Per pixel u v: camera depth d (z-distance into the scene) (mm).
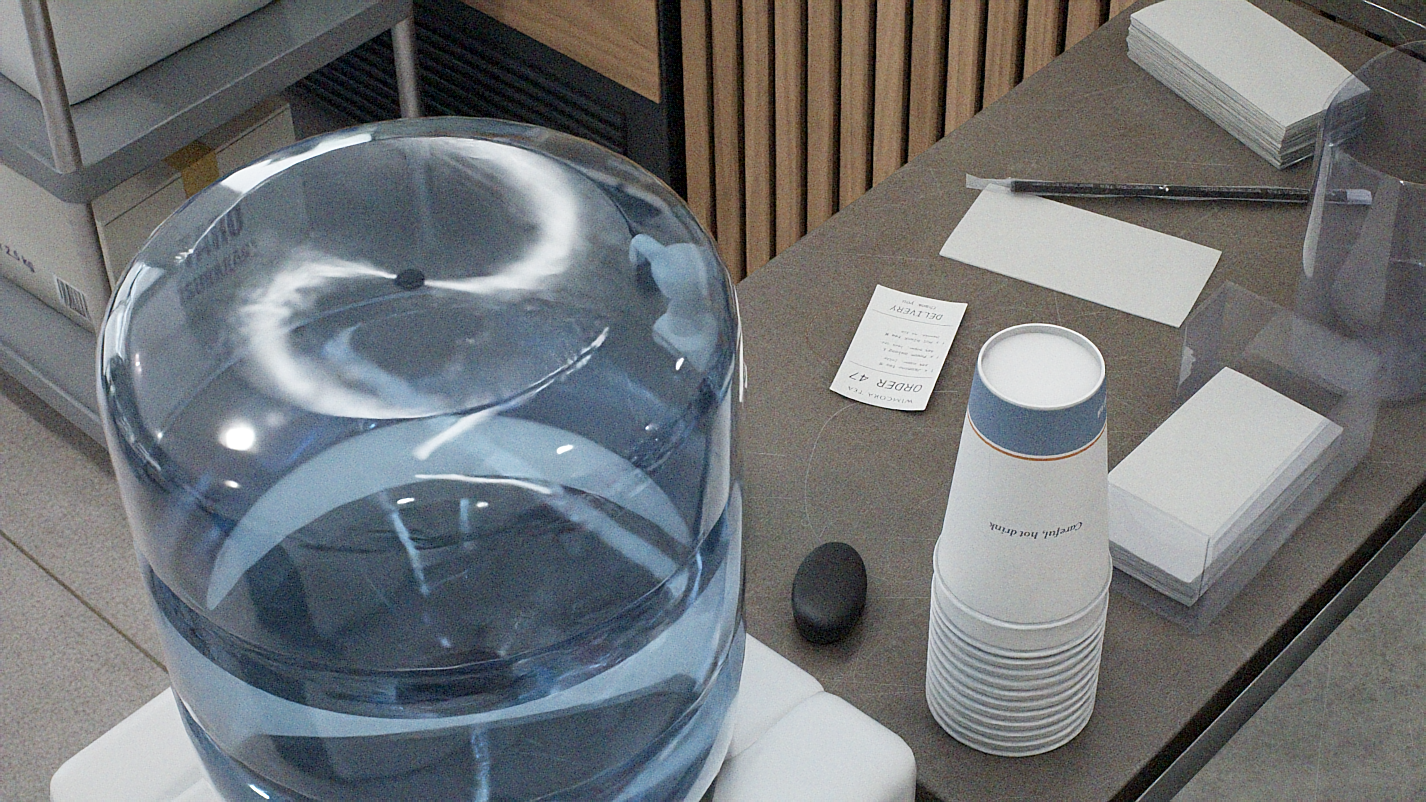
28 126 2388
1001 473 1154
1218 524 1356
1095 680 1273
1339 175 1630
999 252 1572
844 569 1338
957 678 1254
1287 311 1527
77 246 2356
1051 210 1604
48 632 2567
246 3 2509
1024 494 1155
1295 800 1231
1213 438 1407
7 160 2365
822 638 1319
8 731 2466
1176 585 1337
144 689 2506
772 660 1232
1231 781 1242
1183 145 1657
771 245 2584
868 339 1512
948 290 1549
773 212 2558
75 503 2710
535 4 2616
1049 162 1645
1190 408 1427
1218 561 1343
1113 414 1461
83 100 2415
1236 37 1686
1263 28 1693
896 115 2328
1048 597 1194
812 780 1174
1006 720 1254
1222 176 1631
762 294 1549
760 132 2486
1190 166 1639
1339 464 1425
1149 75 1718
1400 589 1337
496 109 2773
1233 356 1497
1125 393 1474
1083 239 1581
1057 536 1171
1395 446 1435
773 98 2461
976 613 1209
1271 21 1699
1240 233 1586
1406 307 1528
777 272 1565
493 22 2699
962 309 1530
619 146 2649
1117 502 1371
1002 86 2206
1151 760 1270
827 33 2334
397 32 2555
